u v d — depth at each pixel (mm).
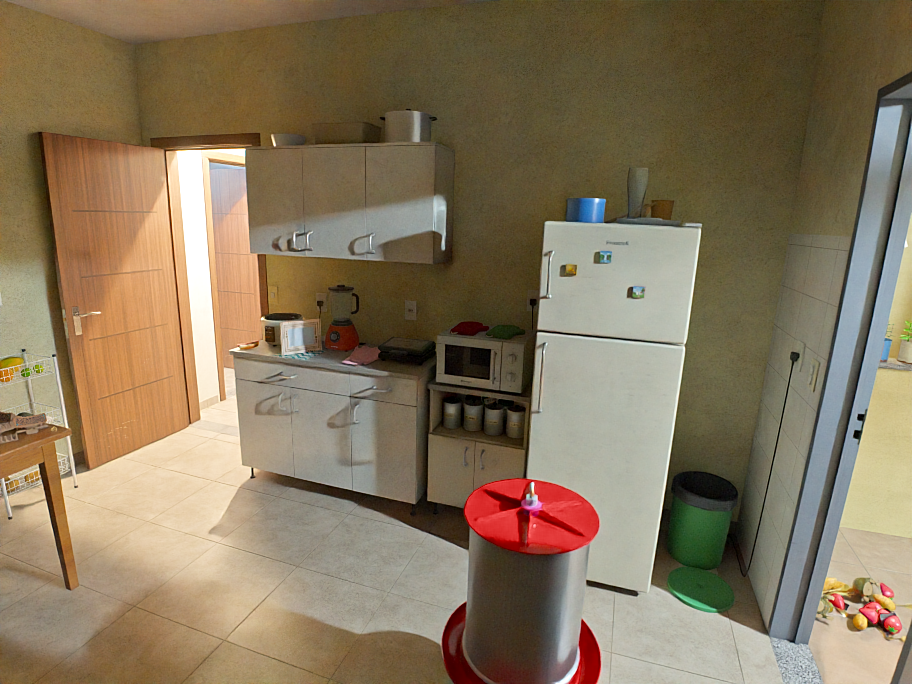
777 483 2199
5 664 1798
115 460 3385
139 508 2844
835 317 1782
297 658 1909
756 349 2562
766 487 2343
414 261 2728
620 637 2057
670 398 2042
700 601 2244
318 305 3305
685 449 2784
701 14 2329
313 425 2931
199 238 4123
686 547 2490
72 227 2968
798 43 2232
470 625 1487
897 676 1165
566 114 2615
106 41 3197
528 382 2718
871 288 1697
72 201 2949
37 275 2972
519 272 2872
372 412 2781
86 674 1785
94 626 2003
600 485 2216
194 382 4023
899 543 2707
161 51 3325
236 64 3165
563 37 2540
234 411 4320
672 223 1988
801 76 2256
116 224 3224
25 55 2764
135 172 3303
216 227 5157
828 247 1908
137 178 3322
